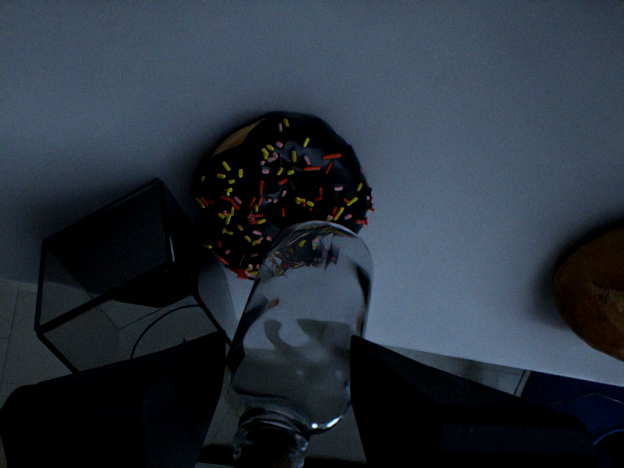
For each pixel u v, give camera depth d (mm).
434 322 441
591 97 335
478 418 115
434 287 421
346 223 346
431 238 394
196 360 163
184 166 354
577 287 386
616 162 363
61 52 308
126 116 333
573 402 1498
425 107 337
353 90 330
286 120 316
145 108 330
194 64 317
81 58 311
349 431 1961
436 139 350
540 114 342
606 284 370
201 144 346
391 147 352
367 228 387
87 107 328
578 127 347
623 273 364
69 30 302
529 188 374
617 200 382
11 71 313
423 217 384
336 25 307
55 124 333
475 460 114
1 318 1588
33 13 295
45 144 340
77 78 318
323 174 325
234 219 338
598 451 1688
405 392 138
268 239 347
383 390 154
